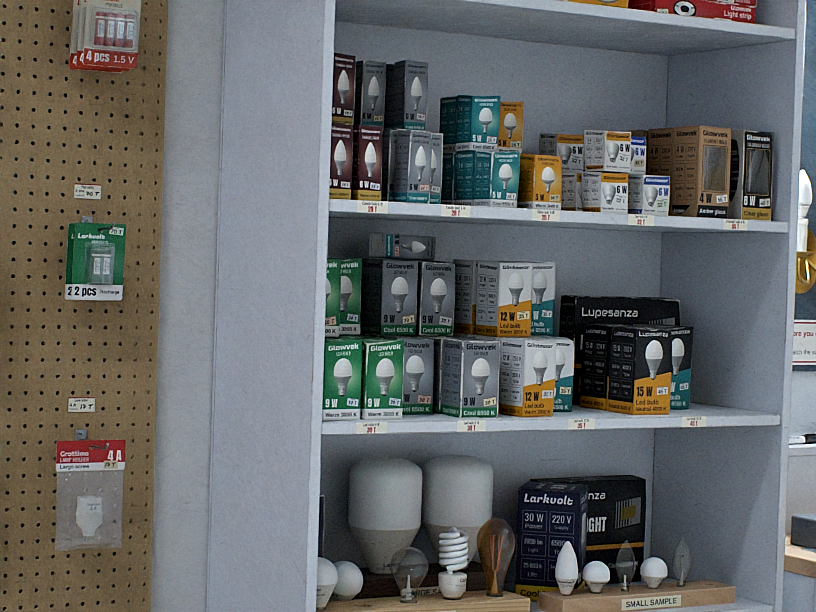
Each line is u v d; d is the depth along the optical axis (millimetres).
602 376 3011
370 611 2724
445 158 2892
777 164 3059
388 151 2747
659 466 3328
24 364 2748
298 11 2667
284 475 2683
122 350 2824
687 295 3265
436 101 3089
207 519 2929
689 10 2989
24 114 2732
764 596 3070
